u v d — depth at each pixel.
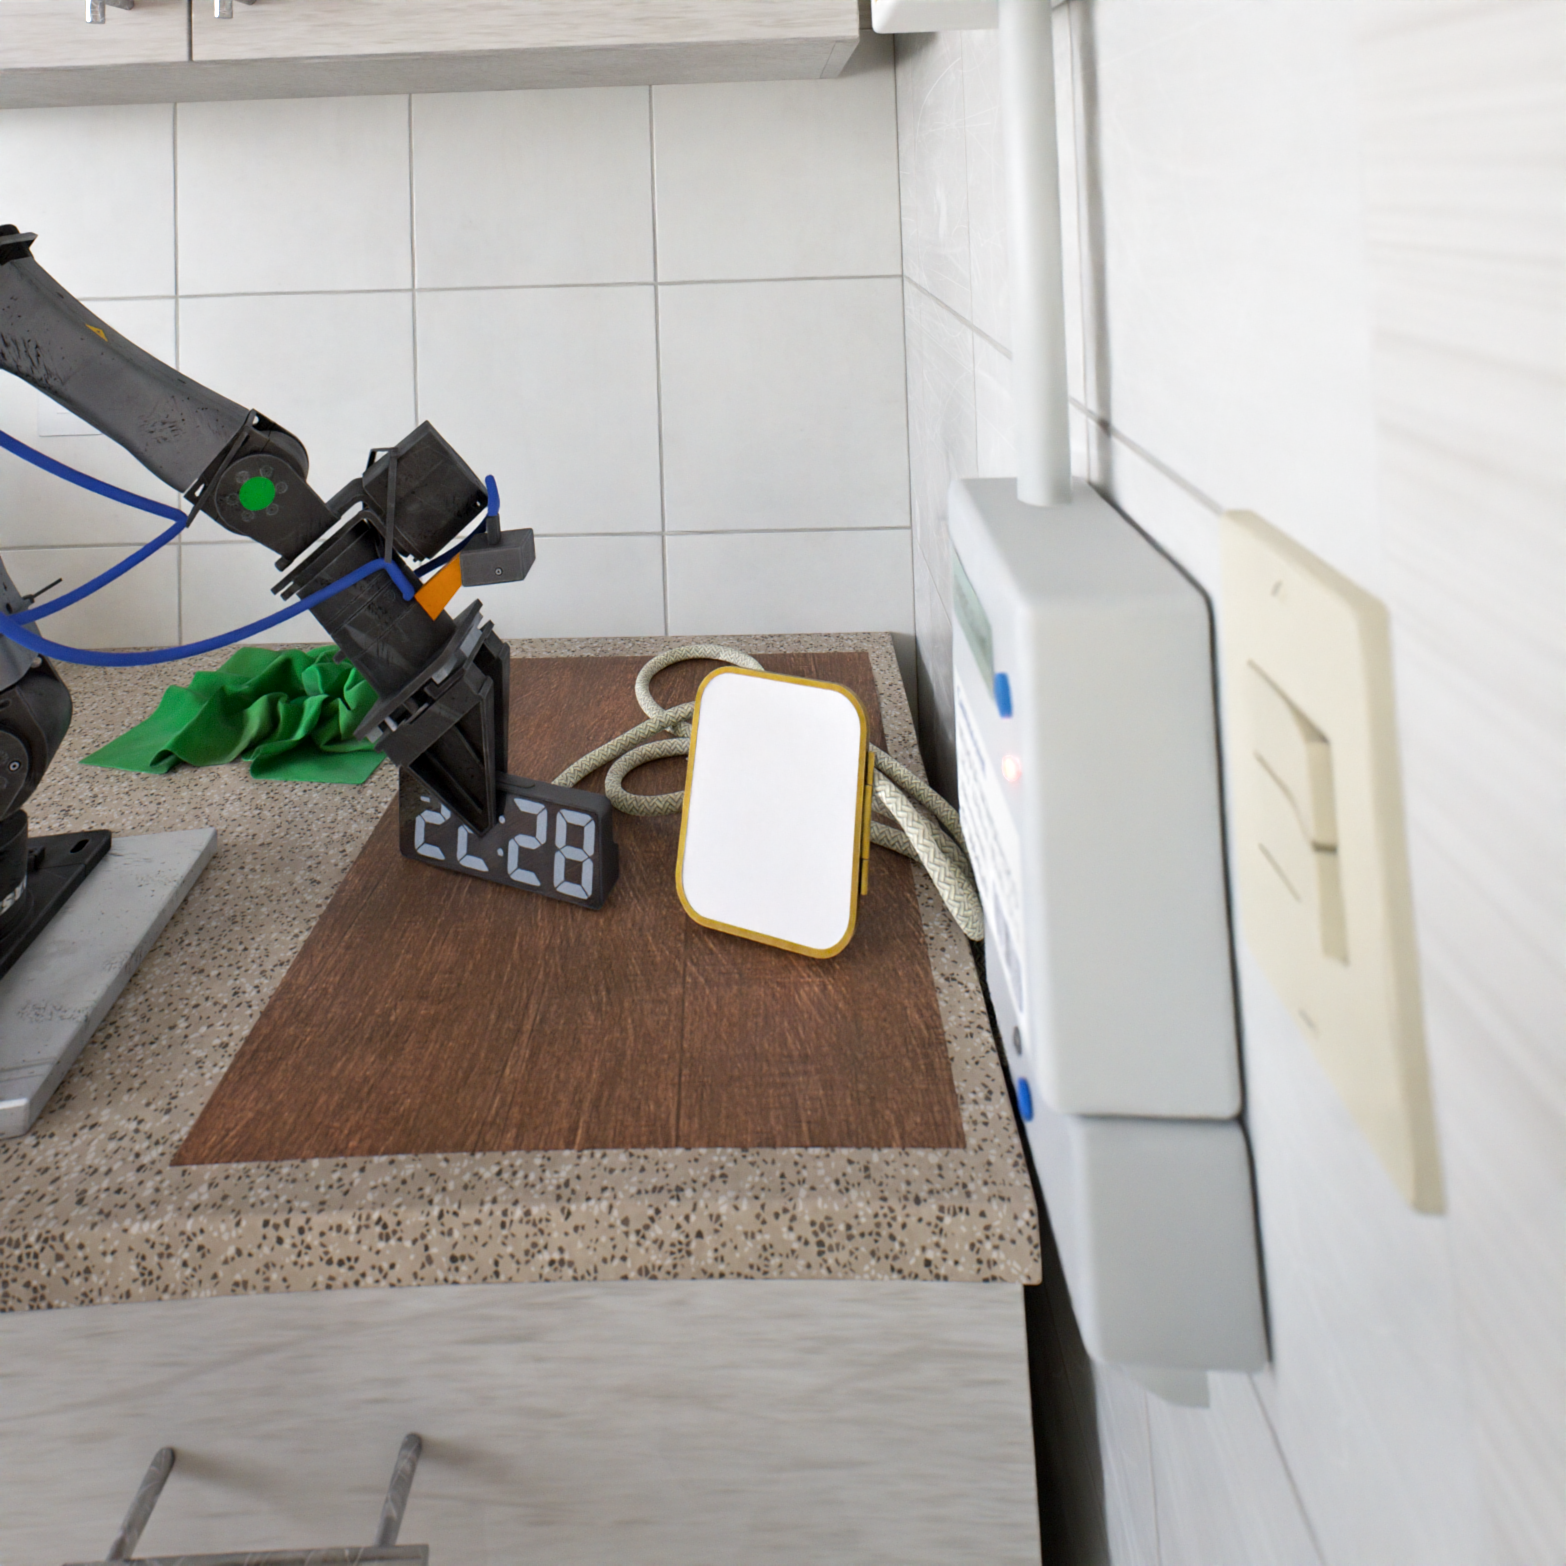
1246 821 0.273
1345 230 0.229
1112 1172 0.298
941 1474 0.477
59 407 1.058
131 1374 0.489
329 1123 0.513
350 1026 0.568
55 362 0.617
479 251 1.057
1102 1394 0.476
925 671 0.968
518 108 1.062
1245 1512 0.327
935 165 0.813
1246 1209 0.298
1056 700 0.304
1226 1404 0.335
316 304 1.061
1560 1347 0.165
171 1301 0.490
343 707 0.842
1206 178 0.302
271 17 0.766
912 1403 0.478
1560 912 0.156
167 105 1.073
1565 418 0.149
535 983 0.590
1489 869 0.171
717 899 0.628
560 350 1.051
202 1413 0.488
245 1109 0.523
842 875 0.609
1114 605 0.305
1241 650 0.272
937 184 0.806
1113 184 0.386
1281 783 0.255
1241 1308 0.296
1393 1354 0.238
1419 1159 0.211
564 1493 0.482
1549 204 0.150
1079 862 0.302
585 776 0.790
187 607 1.053
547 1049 0.547
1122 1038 0.300
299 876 0.690
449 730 0.673
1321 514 0.243
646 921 0.635
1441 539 0.177
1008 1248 0.462
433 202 1.061
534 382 1.051
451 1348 0.485
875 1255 0.464
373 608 0.668
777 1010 0.566
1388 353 0.190
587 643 1.022
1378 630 0.215
